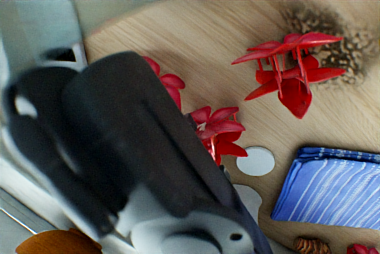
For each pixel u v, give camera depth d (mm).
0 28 233
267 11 146
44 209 195
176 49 191
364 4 119
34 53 234
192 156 103
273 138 223
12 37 238
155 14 173
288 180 232
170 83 190
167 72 210
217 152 194
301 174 215
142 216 68
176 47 189
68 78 65
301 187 236
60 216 183
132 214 68
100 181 58
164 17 173
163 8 168
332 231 307
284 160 238
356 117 175
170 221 79
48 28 203
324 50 150
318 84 170
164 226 81
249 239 80
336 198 241
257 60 168
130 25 186
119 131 59
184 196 73
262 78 165
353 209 241
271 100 195
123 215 69
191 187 84
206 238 79
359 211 241
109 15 184
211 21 165
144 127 74
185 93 220
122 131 60
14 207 232
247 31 162
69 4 177
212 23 166
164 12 170
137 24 184
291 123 204
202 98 218
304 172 212
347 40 138
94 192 52
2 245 203
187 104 228
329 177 217
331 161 195
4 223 219
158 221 80
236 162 263
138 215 68
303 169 206
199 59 191
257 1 144
